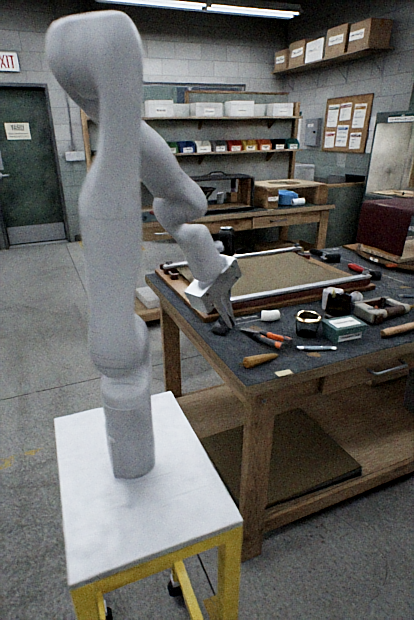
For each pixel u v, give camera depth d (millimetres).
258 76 6036
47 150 5495
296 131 3633
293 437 1794
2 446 2051
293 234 4419
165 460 812
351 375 1252
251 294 1464
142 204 3411
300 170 4194
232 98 3573
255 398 1147
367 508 1673
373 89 4710
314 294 1558
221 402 2099
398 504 1688
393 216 1788
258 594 1371
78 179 5652
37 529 1614
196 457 818
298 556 1490
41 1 4729
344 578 1415
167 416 939
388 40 4374
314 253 2108
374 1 4515
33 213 5746
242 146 3382
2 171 5390
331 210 4487
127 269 582
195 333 1348
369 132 4679
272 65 6051
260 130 3548
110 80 466
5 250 5602
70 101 5235
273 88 6198
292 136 3668
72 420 931
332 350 1202
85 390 2490
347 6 4865
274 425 1870
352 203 4561
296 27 5751
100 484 759
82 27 453
